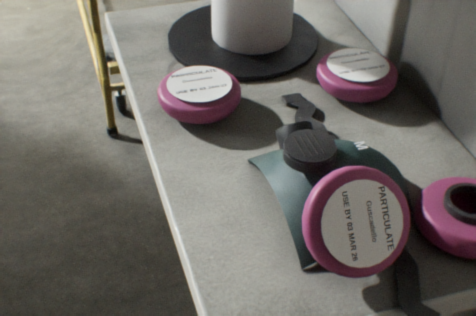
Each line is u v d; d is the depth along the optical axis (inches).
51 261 68.90
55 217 73.80
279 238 20.69
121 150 82.92
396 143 24.42
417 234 20.91
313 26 31.05
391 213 18.72
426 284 19.38
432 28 25.15
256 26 27.73
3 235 71.61
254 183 22.63
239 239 20.63
